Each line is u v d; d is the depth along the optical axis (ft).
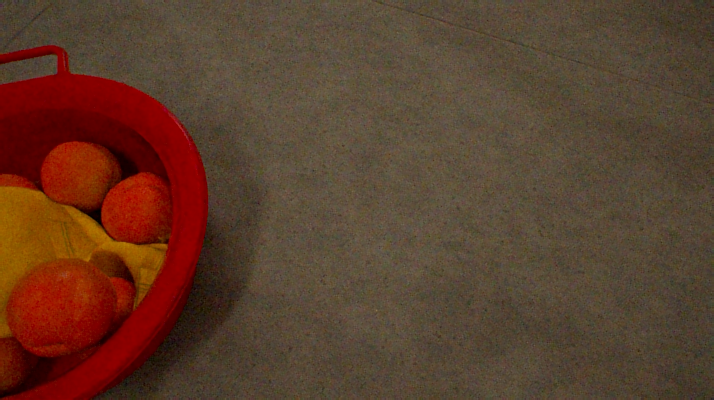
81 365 1.338
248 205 2.013
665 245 1.912
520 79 2.332
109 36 2.496
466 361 1.708
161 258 1.662
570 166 2.093
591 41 2.452
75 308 1.311
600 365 1.695
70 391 1.280
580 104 2.256
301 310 1.800
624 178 2.062
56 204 1.800
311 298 1.822
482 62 2.386
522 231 1.947
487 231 1.949
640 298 1.810
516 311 1.792
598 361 1.702
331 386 1.671
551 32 2.484
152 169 2.022
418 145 2.151
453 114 2.232
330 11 2.568
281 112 2.245
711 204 1.999
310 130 2.195
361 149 2.143
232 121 2.223
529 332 1.754
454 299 1.816
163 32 2.505
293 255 1.905
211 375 1.691
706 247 1.906
